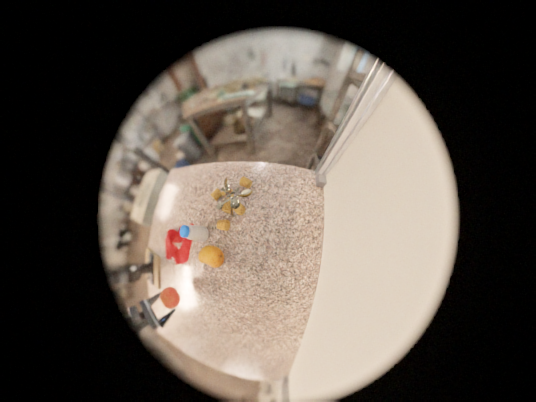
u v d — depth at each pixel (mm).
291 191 353
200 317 217
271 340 219
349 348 62
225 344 192
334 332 116
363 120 102
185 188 341
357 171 164
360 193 159
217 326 217
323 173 338
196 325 200
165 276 236
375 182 115
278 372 153
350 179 194
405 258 51
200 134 801
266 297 269
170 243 264
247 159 1247
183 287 242
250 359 177
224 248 298
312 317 231
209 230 308
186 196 332
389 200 87
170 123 1286
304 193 354
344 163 215
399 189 68
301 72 928
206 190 342
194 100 558
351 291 132
